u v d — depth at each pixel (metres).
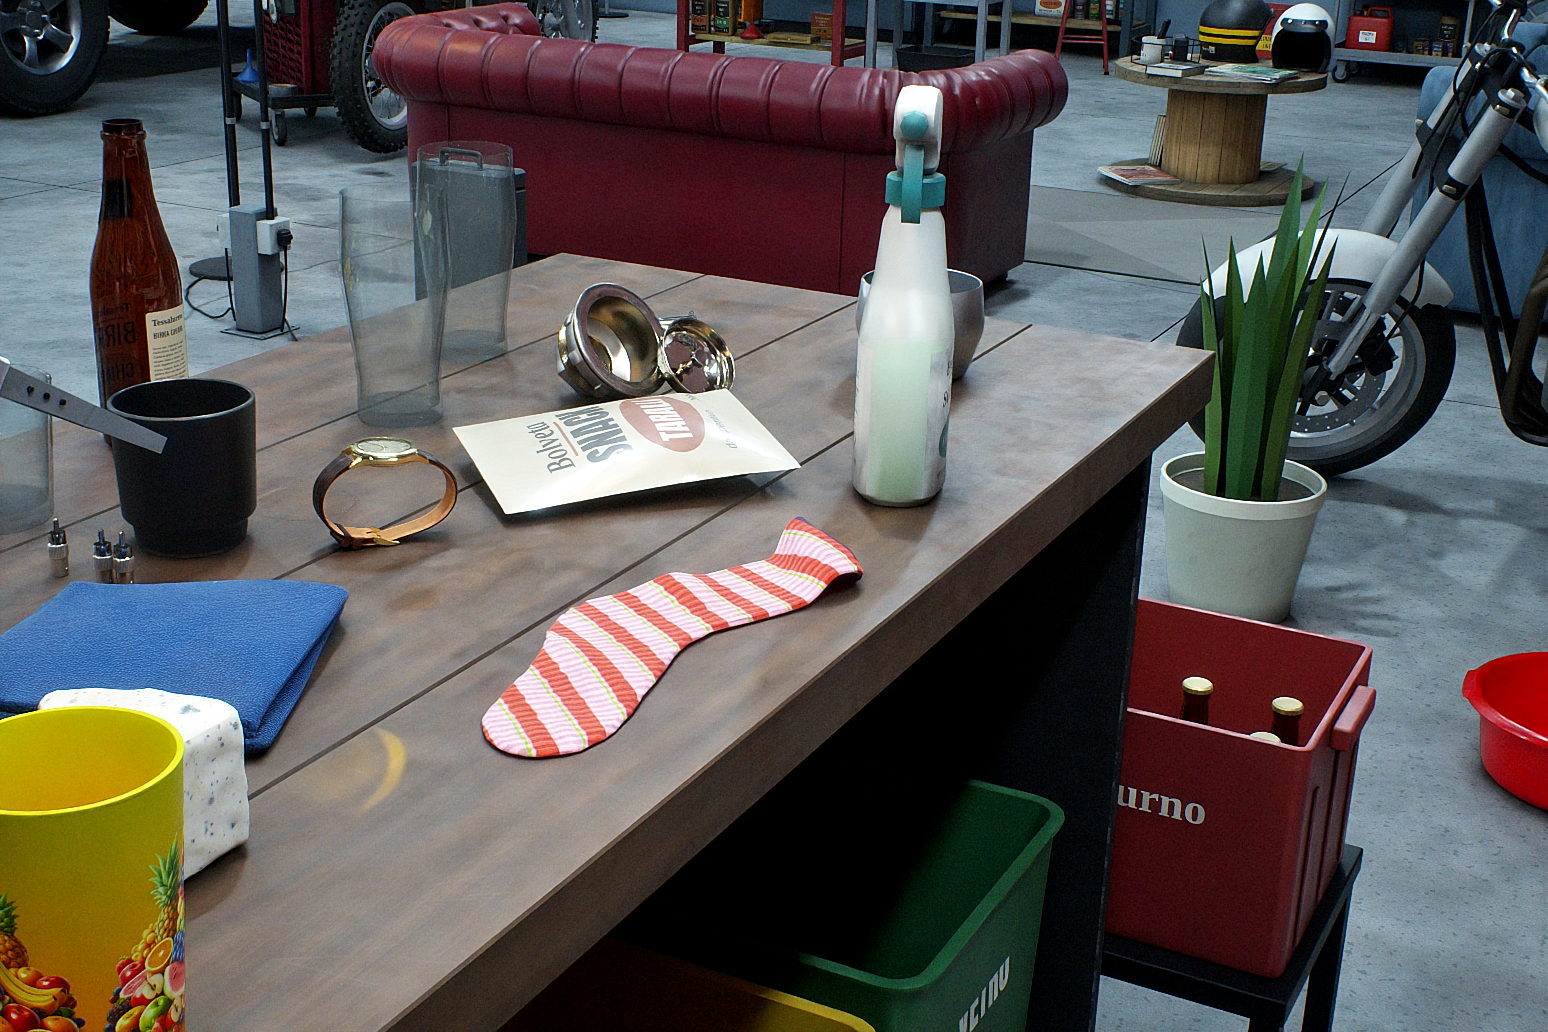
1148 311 5.931
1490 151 3.886
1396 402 4.382
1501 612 3.804
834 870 1.946
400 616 1.116
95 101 9.025
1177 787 2.004
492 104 6.010
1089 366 1.641
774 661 1.073
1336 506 4.346
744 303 1.806
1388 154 8.677
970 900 1.883
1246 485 3.633
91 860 0.654
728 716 1.009
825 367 1.616
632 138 5.889
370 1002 0.766
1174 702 2.301
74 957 0.665
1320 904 2.165
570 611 1.118
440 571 1.180
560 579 1.174
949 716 1.889
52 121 8.494
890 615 1.138
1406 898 2.803
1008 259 6.103
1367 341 4.219
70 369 5.048
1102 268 6.425
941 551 1.235
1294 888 1.992
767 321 1.748
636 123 5.806
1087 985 1.905
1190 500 3.618
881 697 1.918
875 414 1.285
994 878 1.865
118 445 1.167
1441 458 4.685
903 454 1.289
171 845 0.681
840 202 5.634
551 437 1.327
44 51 8.682
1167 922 2.055
